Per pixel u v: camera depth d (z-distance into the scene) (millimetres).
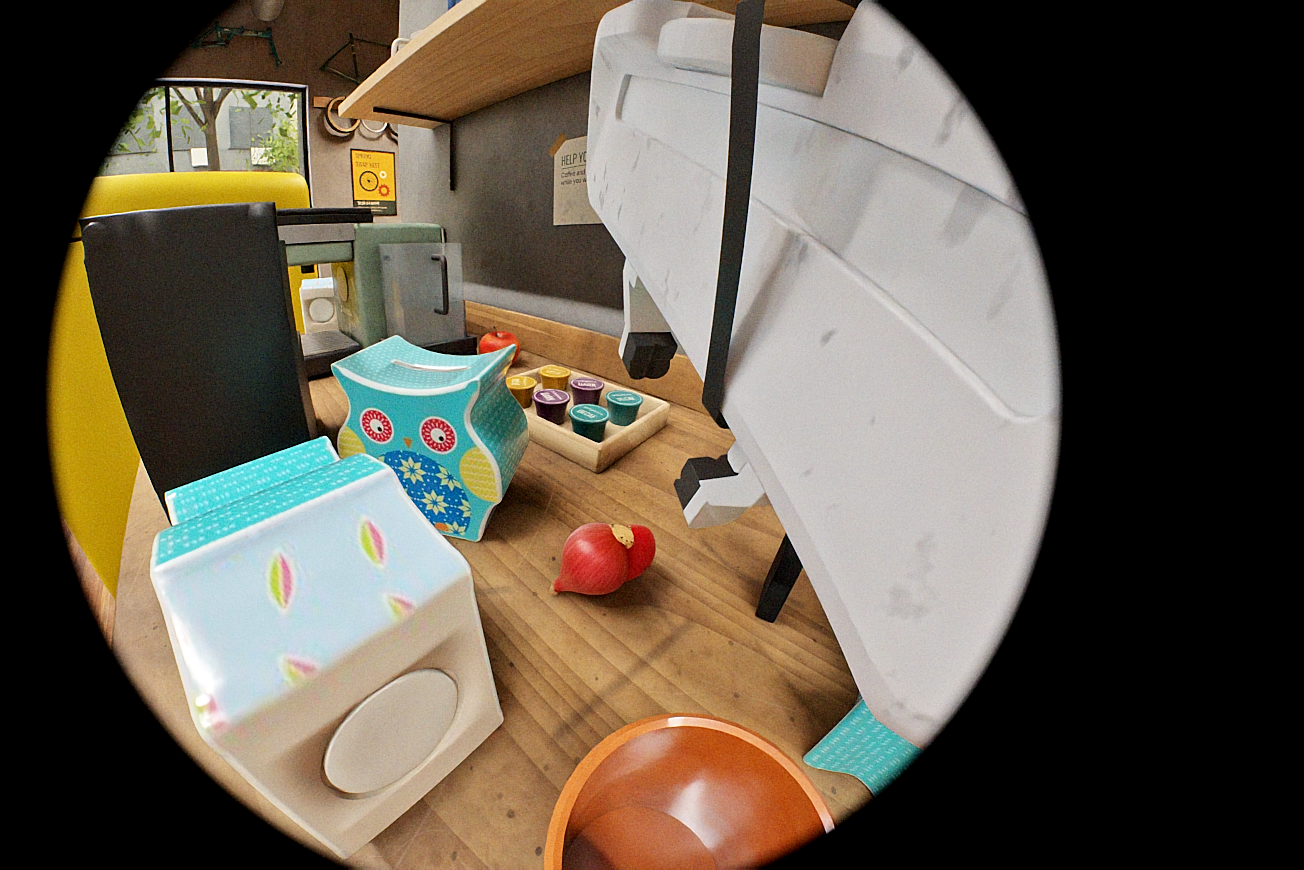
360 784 88
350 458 140
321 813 77
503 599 228
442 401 230
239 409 203
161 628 170
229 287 180
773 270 57
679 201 85
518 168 636
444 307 544
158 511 261
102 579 655
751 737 87
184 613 74
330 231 496
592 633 208
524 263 689
